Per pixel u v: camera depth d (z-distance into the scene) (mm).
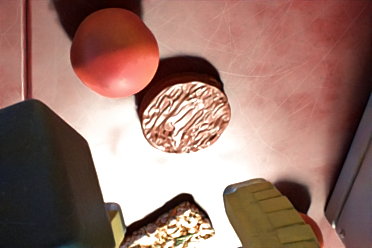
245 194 233
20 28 377
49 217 82
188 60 424
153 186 489
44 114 88
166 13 397
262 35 427
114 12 363
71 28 386
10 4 366
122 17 360
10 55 386
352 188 517
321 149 514
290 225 205
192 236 521
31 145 86
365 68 471
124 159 464
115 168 467
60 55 396
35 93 408
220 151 485
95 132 441
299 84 464
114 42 351
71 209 83
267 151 499
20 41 382
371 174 489
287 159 511
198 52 422
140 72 362
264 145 494
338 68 464
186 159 481
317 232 529
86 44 355
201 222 513
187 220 507
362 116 500
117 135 448
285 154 506
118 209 244
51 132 88
